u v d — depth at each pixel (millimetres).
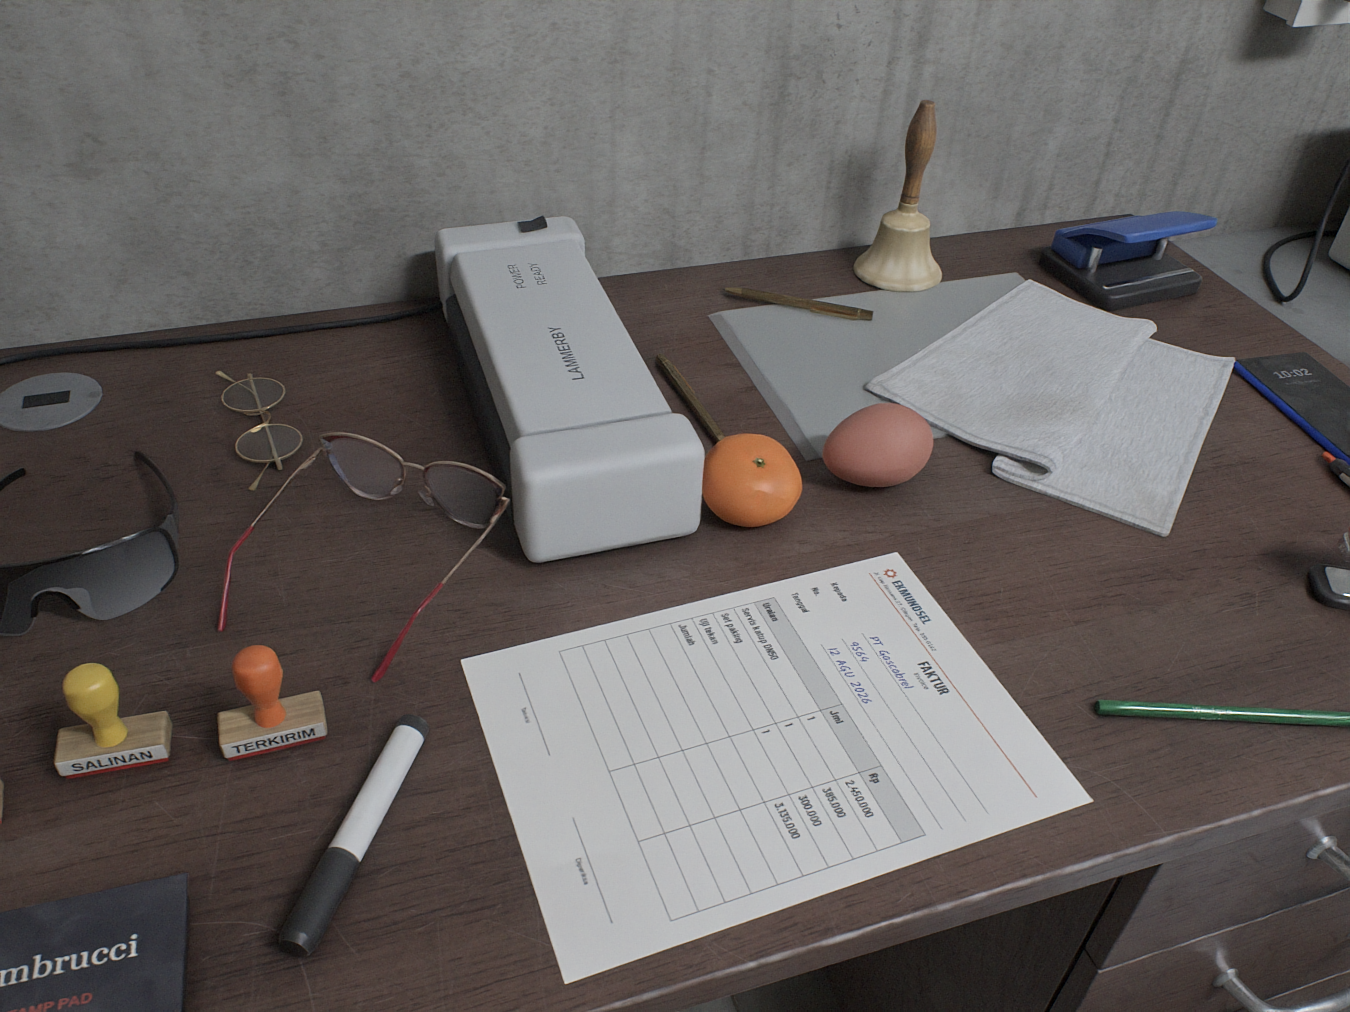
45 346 896
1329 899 792
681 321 968
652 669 659
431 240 954
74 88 796
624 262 1027
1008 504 793
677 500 717
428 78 869
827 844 573
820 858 567
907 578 729
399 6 830
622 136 949
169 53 801
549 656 664
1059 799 601
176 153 845
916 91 1011
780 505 740
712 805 588
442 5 839
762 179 1018
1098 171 1135
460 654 663
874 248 1031
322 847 560
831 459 777
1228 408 900
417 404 857
